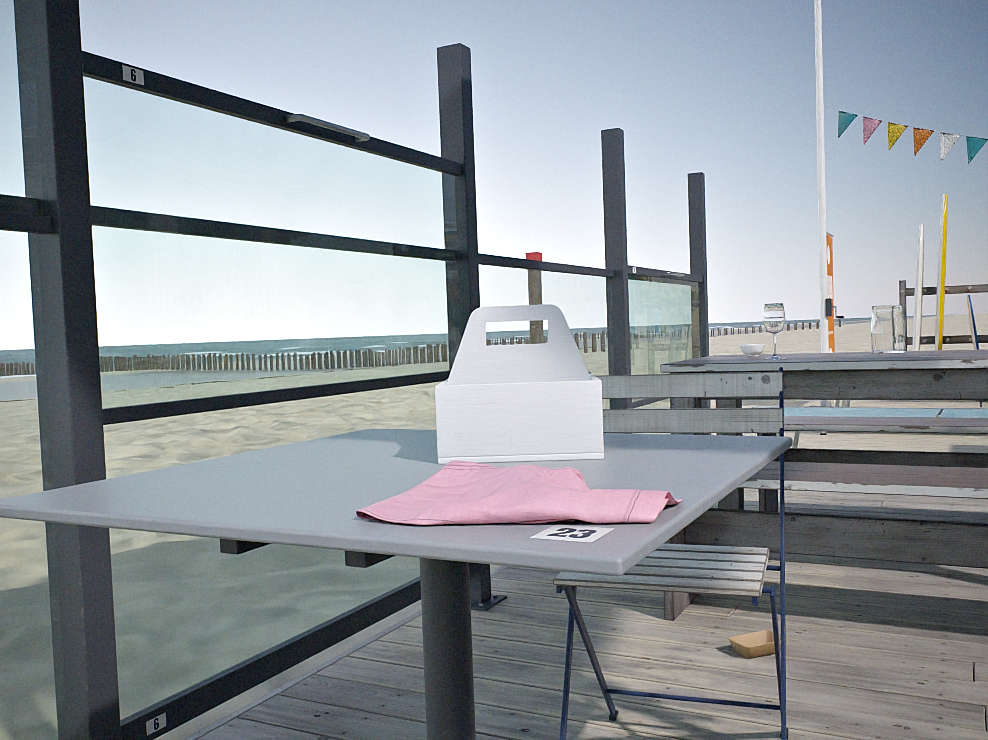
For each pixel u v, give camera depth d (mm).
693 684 2281
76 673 1661
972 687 2197
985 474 2535
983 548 2494
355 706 2221
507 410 1097
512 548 665
